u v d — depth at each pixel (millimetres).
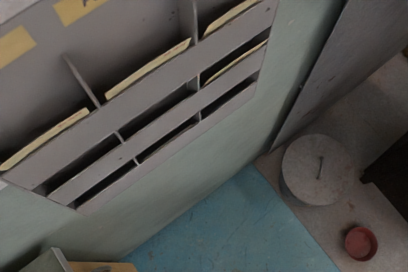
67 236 837
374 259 1565
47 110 404
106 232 1041
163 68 430
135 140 547
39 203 595
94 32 354
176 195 1244
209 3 440
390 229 1603
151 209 1172
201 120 671
